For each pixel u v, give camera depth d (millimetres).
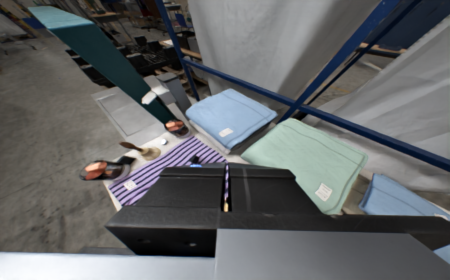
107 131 1644
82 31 276
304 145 337
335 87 2200
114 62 351
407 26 2497
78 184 1208
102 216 1034
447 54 369
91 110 1933
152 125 712
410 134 564
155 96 403
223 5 572
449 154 516
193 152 486
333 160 314
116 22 6708
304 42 496
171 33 891
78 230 978
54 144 1525
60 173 1284
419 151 452
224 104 454
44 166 1338
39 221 1022
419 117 513
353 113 664
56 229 985
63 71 2869
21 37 5005
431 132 522
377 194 307
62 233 968
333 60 407
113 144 1506
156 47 1526
